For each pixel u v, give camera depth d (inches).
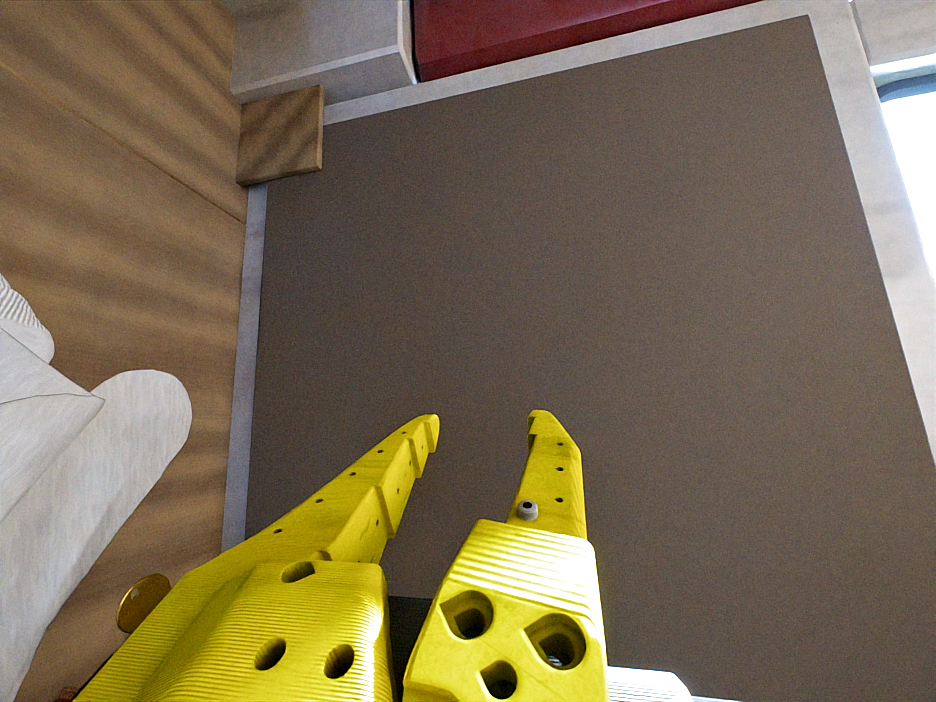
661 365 11.16
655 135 12.51
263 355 14.14
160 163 12.48
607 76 13.28
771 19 12.81
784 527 9.81
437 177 13.98
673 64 12.84
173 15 13.44
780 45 12.18
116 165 11.14
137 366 11.23
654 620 10.03
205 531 12.93
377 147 14.81
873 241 10.94
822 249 10.83
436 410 12.35
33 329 8.71
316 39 15.23
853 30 12.18
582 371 11.60
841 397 10.07
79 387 9.73
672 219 11.88
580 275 12.17
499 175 13.45
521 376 11.97
